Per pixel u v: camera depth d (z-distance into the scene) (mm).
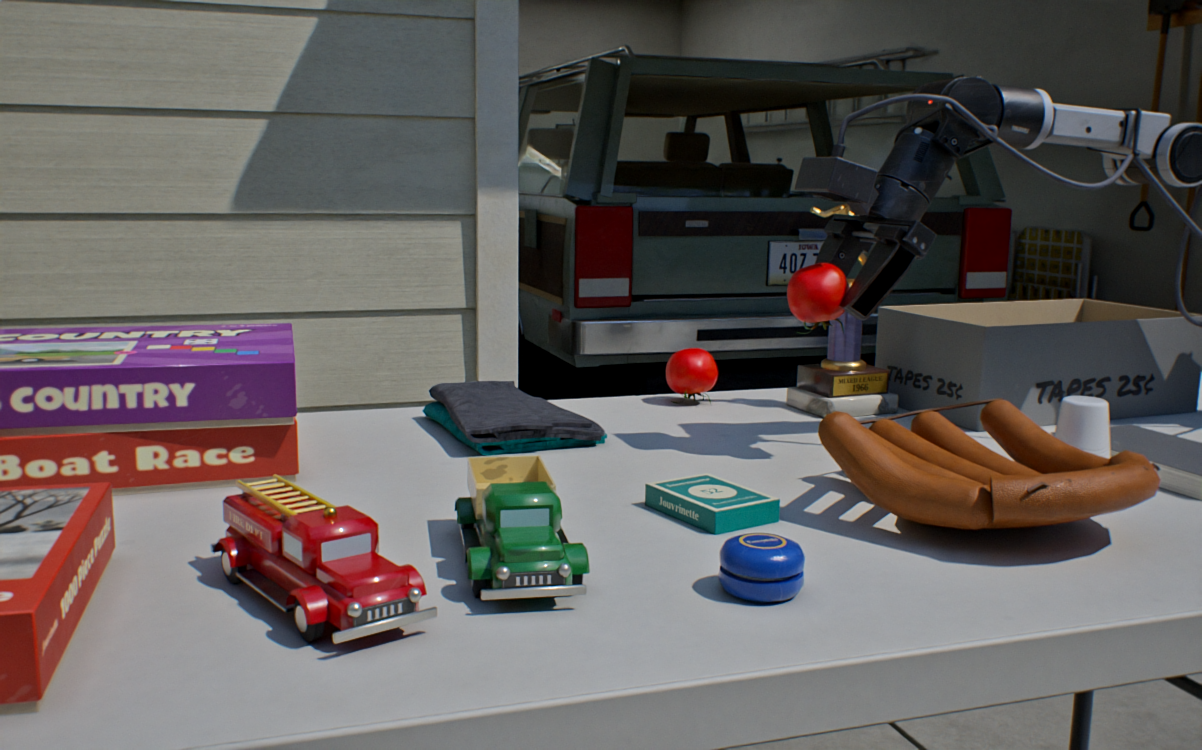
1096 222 5378
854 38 7320
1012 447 980
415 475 1021
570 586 707
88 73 2135
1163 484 1011
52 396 912
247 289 2292
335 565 668
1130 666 716
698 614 709
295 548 681
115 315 2220
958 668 673
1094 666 706
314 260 2326
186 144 2213
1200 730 2118
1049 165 5664
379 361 2403
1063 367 1259
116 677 610
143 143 2188
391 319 2399
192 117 2209
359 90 2295
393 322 2402
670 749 619
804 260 4021
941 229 4182
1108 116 1116
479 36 2333
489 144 2378
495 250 2420
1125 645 712
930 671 666
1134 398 1308
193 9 2178
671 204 3857
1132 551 841
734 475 1037
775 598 723
